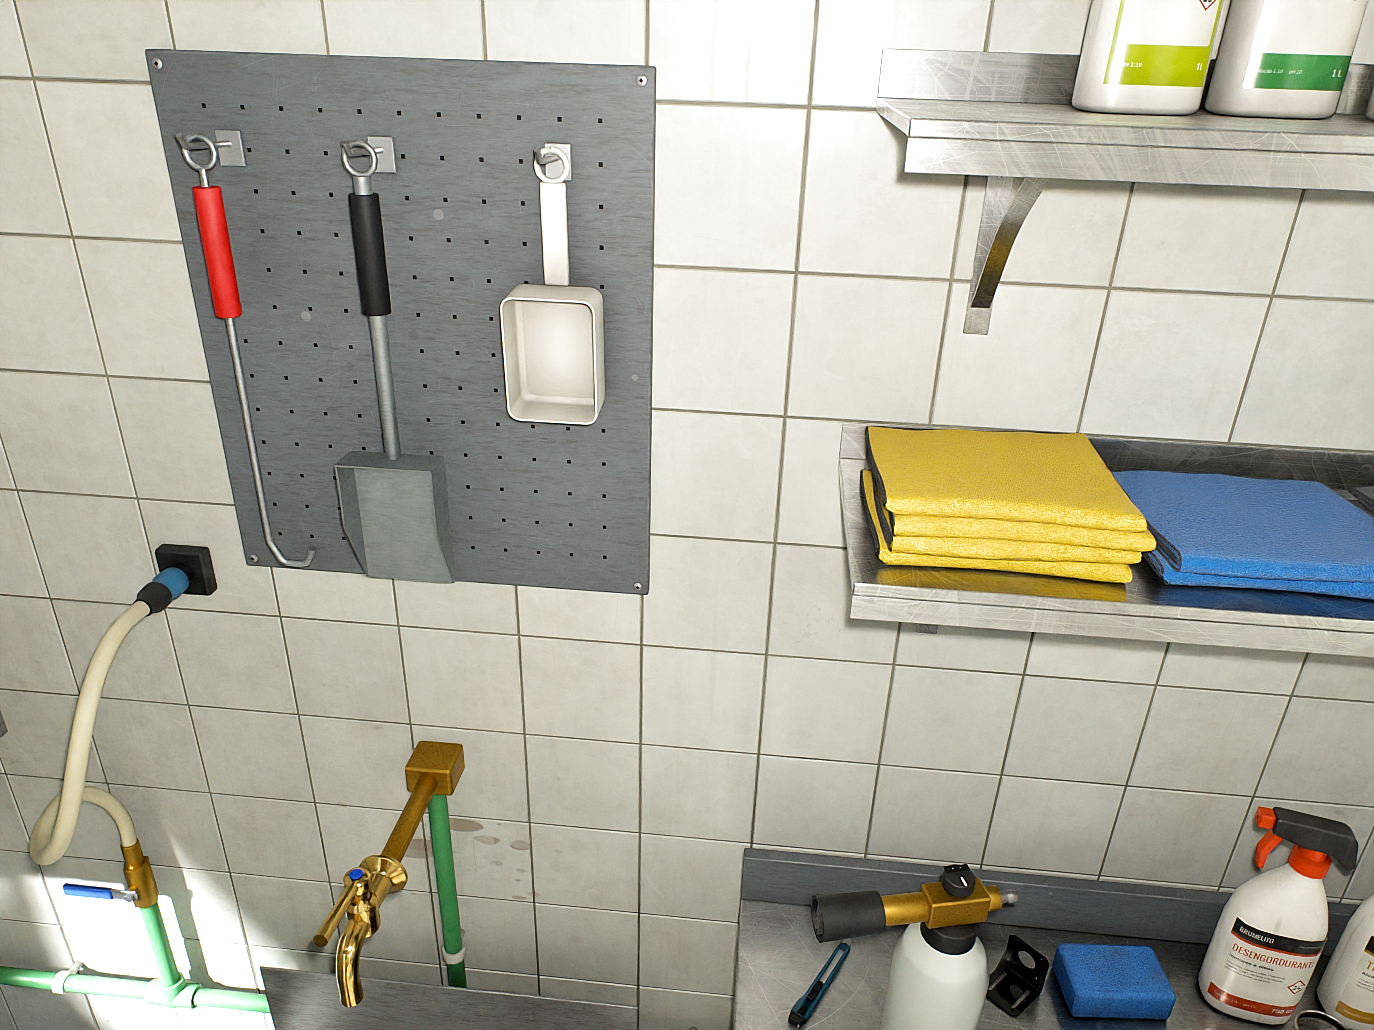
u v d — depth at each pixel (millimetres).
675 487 1061
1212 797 1174
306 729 1266
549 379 986
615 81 870
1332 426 962
